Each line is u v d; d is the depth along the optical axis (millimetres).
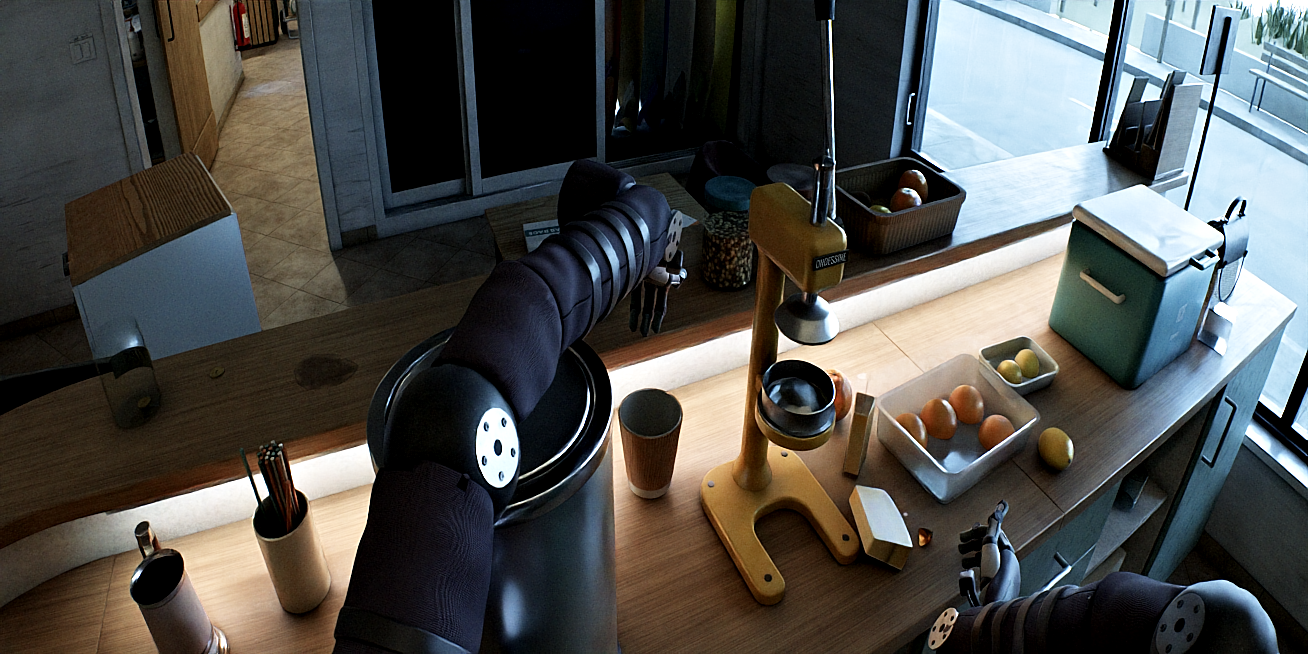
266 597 875
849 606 917
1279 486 1772
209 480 861
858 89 3648
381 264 3548
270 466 798
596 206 732
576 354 709
